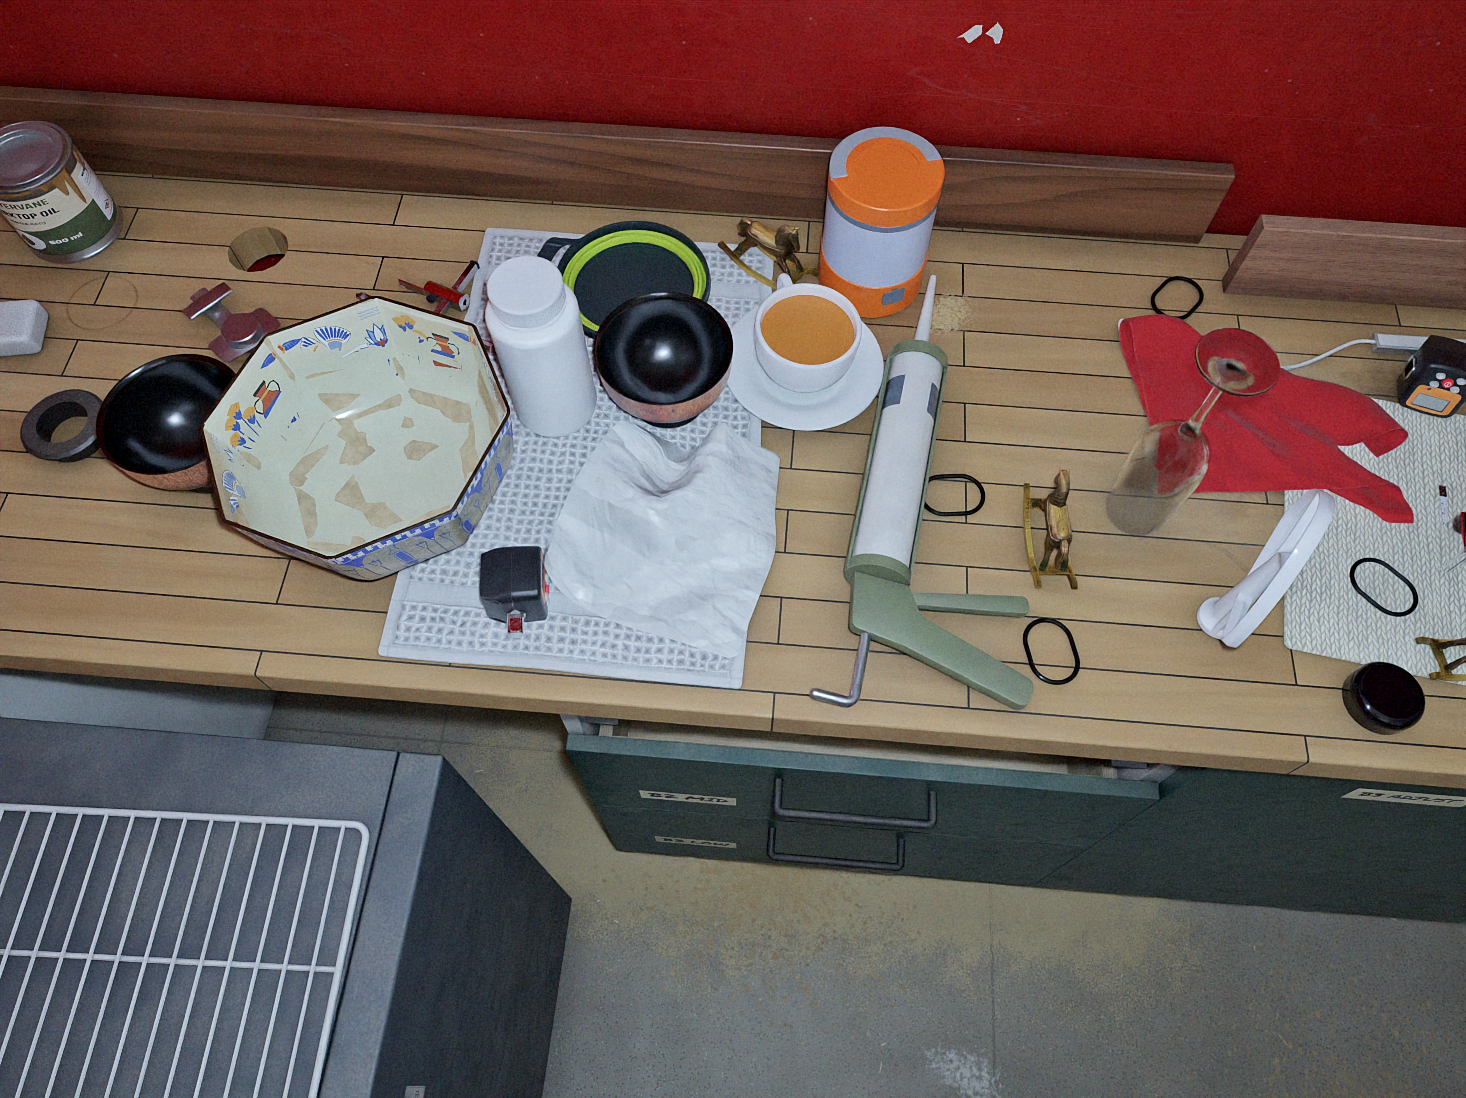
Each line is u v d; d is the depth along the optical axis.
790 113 0.997
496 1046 1.193
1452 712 0.850
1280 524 0.838
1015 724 0.845
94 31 0.980
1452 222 1.047
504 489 0.937
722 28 0.923
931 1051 1.551
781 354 0.930
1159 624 0.884
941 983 1.593
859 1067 1.541
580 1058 1.545
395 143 1.042
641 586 0.885
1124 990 1.589
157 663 0.865
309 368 0.910
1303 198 1.036
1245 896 1.457
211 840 0.880
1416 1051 1.554
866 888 1.654
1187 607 0.891
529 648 0.869
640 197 1.078
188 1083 0.799
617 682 0.859
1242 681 0.862
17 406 0.978
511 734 1.764
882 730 0.852
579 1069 1.538
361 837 0.881
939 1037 1.559
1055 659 0.870
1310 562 0.906
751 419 0.971
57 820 0.887
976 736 0.845
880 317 1.029
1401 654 0.869
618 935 1.622
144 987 0.829
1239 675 0.864
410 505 0.916
